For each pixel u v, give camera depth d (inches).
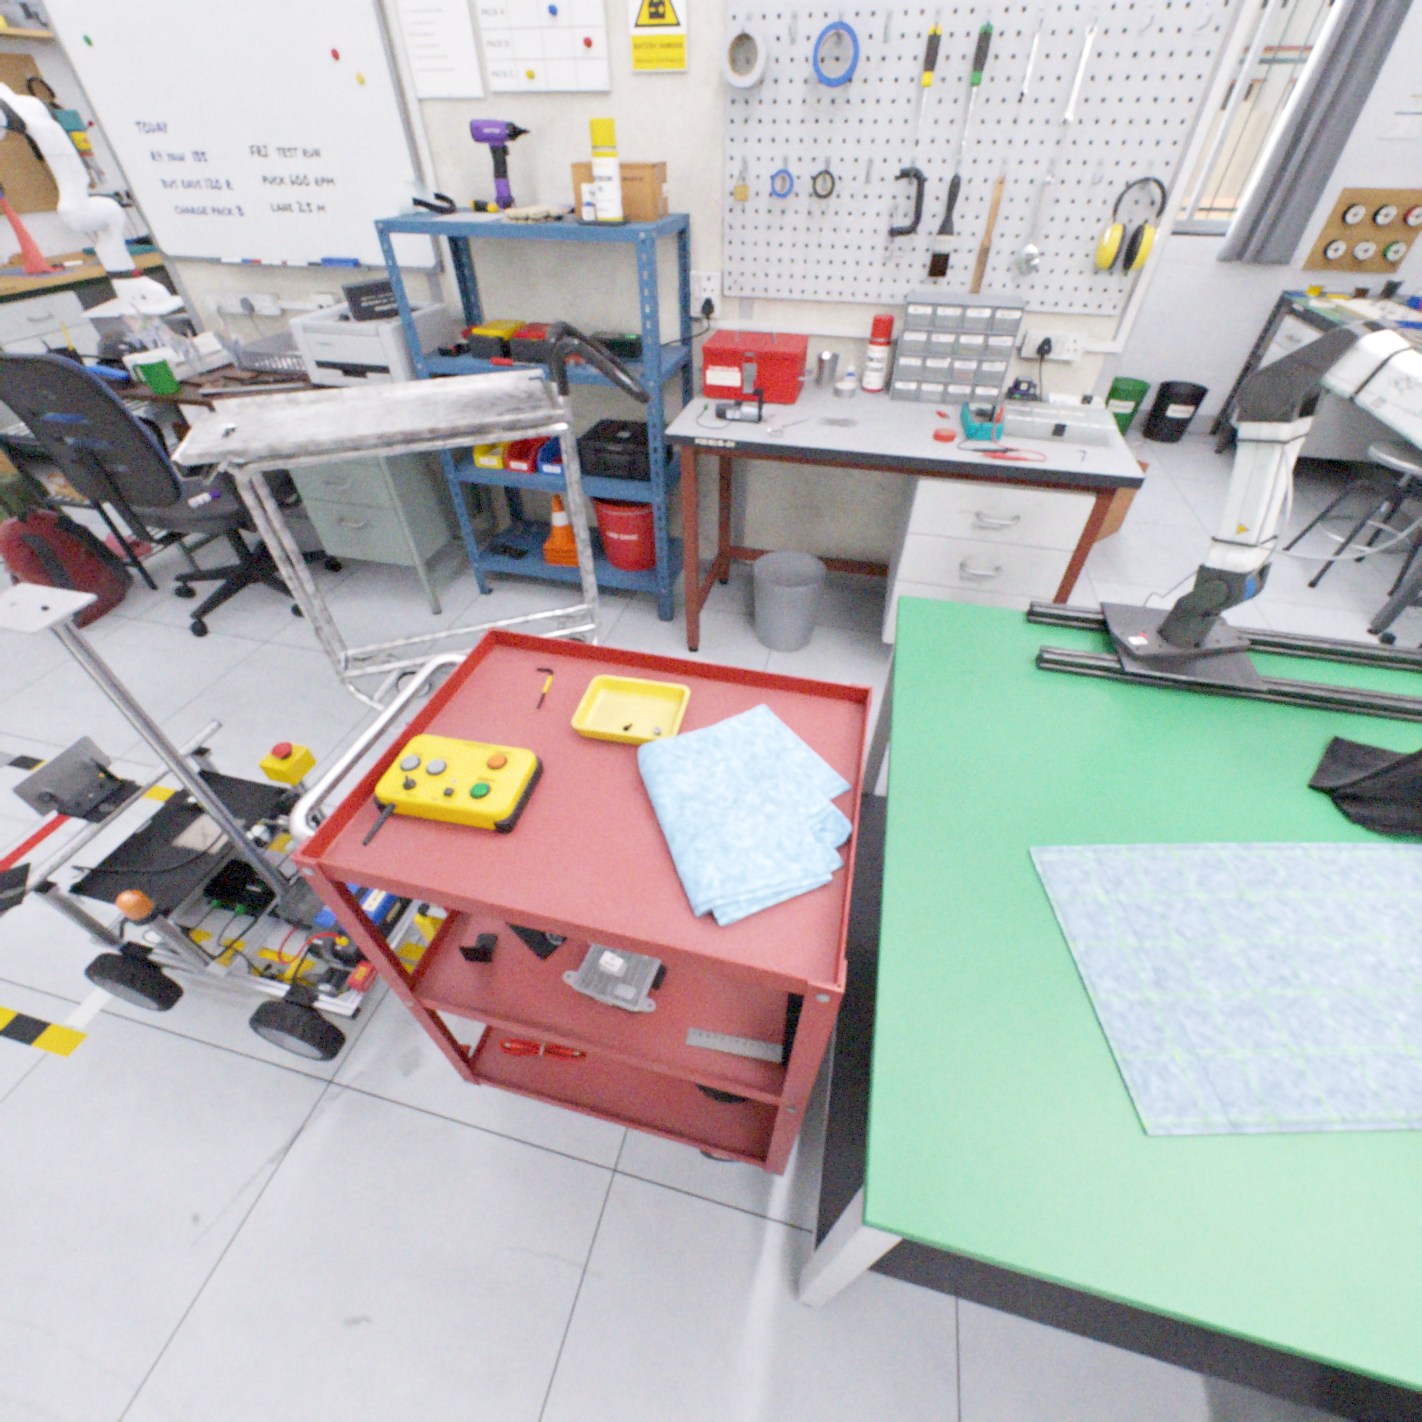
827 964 23.76
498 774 28.86
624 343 78.03
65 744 76.98
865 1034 44.03
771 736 32.03
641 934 24.63
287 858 56.81
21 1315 40.28
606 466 85.14
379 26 69.62
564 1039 33.00
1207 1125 22.31
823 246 72.94
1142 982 25.99
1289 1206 20.77
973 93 60.82
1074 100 59.66
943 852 30.77
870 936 49.30
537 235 66.33
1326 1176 21.36
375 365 79.23
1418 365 27.68
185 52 75.72
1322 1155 21.79
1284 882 29.39
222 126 79.91
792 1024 34.02
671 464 89.66
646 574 94.36
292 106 76.69
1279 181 121.90
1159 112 59.97
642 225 65.67
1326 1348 18.37
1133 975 26.21
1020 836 31.46
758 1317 40.22
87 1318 40.18
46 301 120.41
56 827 67.95
